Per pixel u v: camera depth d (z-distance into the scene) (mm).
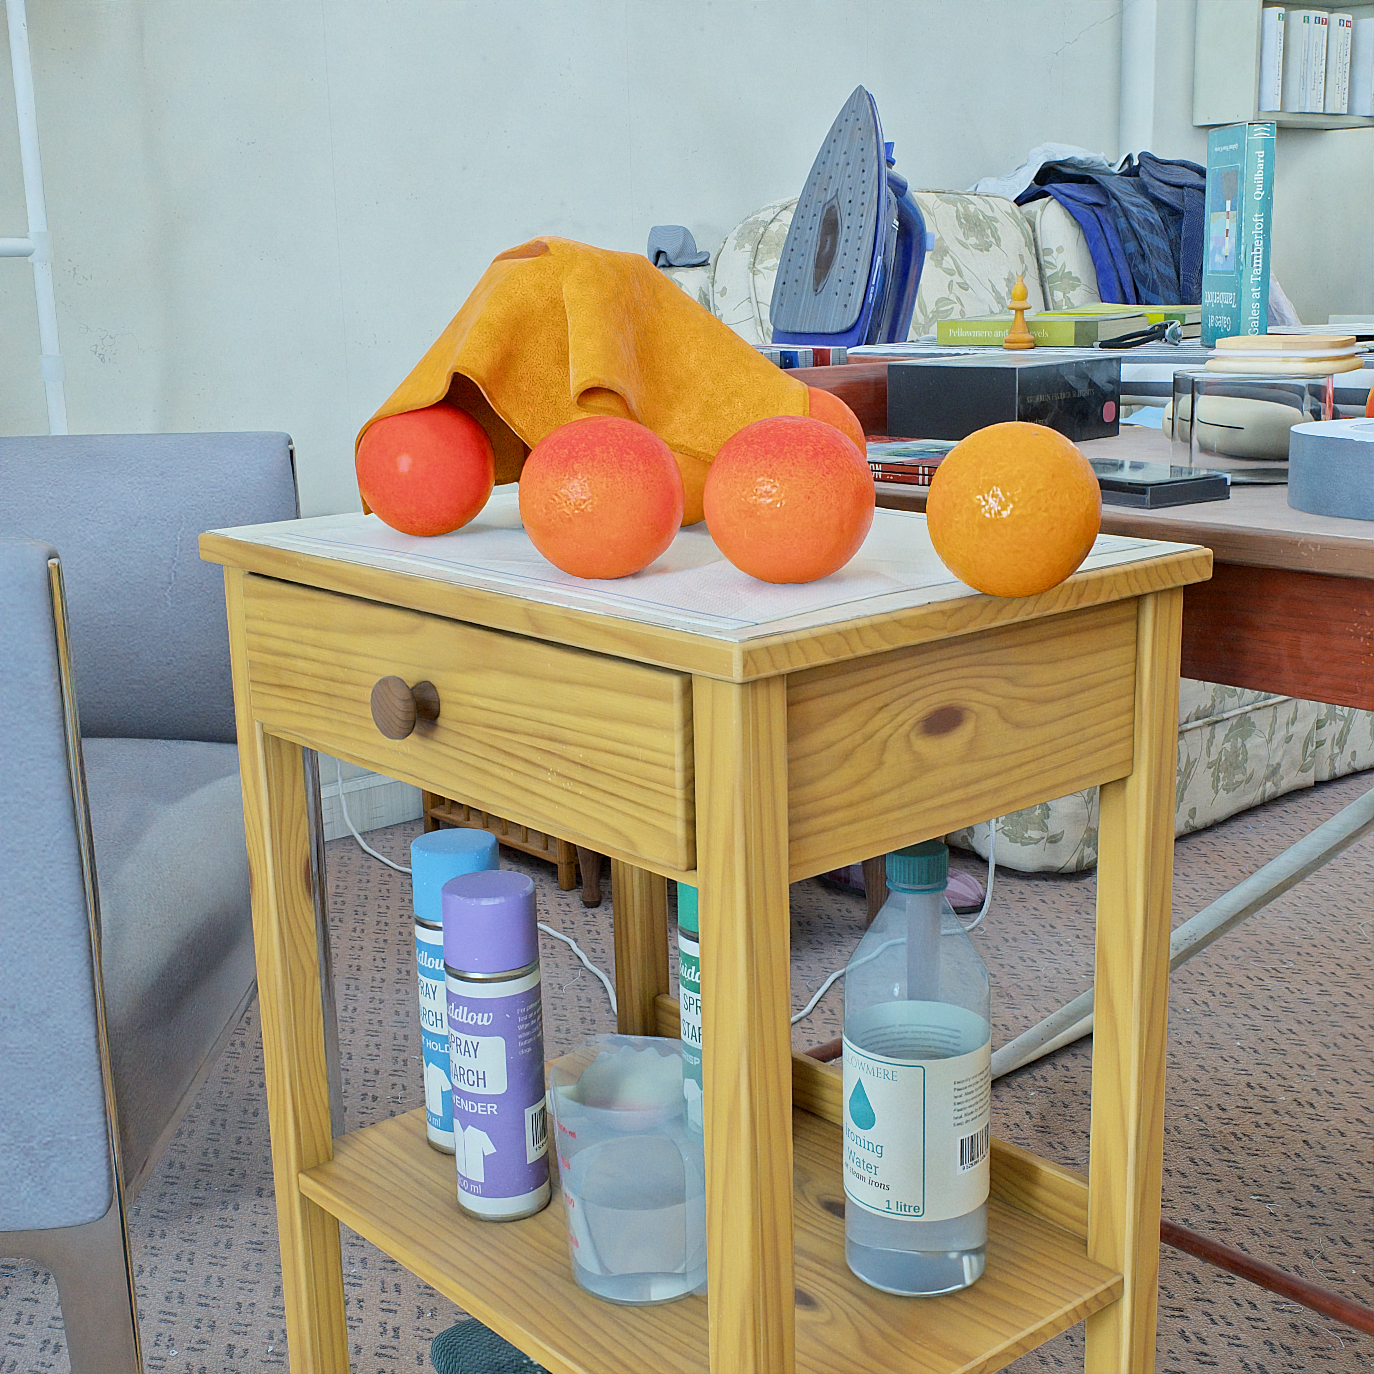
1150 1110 1023
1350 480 1032
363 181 2776
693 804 808
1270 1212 1721
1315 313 4333
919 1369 955
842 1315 1005
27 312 2485
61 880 1101
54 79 2459
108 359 2567
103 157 2518
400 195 2820
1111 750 958
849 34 3360
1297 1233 1683
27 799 1088
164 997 1256
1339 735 3028
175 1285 1645
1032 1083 1998
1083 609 924
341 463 2827
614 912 1351
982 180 3340
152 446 1686
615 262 1008
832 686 817
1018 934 2431
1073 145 3806
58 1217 1150
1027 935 2426
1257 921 2455
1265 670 1064
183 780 1525
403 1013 2227
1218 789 2816
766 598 841
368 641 983
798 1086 1246
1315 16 3865
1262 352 1176
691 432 1017
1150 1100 1021
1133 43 3833
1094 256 3248
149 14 2527
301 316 2745
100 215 2528
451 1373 1179
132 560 1644
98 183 2519
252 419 2721
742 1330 842
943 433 1464
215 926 1399
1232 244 1599
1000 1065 1974
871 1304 1014
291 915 1145
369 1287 1634
